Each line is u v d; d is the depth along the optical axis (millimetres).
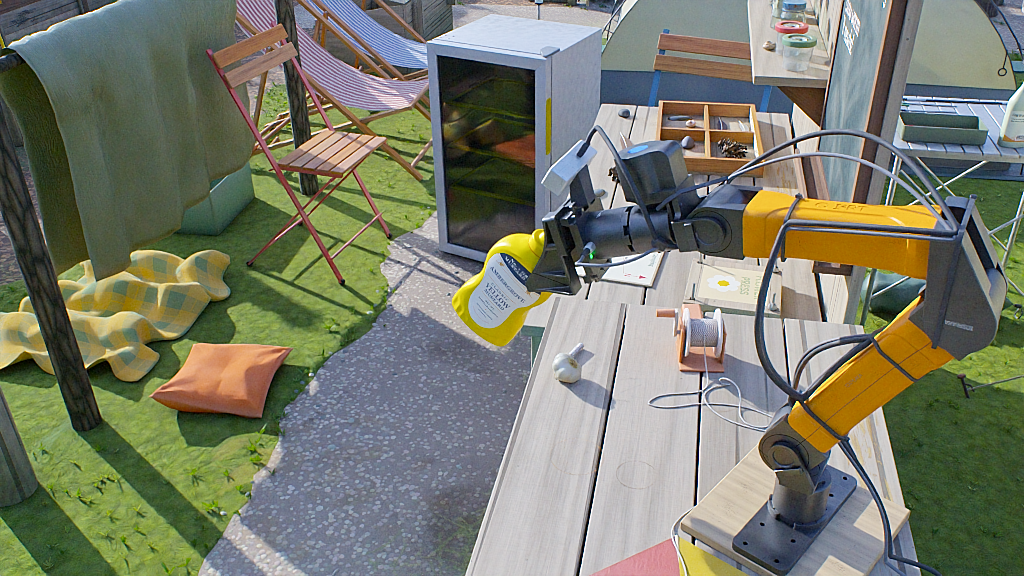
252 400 2691
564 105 3161
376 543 2264
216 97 3224
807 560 1026
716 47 3127
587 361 1394
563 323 1489
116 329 2982
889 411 2690
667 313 1356
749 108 2631
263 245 3675
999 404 2711
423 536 2282
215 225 3730
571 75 3152
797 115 2550
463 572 2179
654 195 963
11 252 3653
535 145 3124
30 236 2345
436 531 2297
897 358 898
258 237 3738
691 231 936
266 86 5487
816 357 1396
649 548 1058
